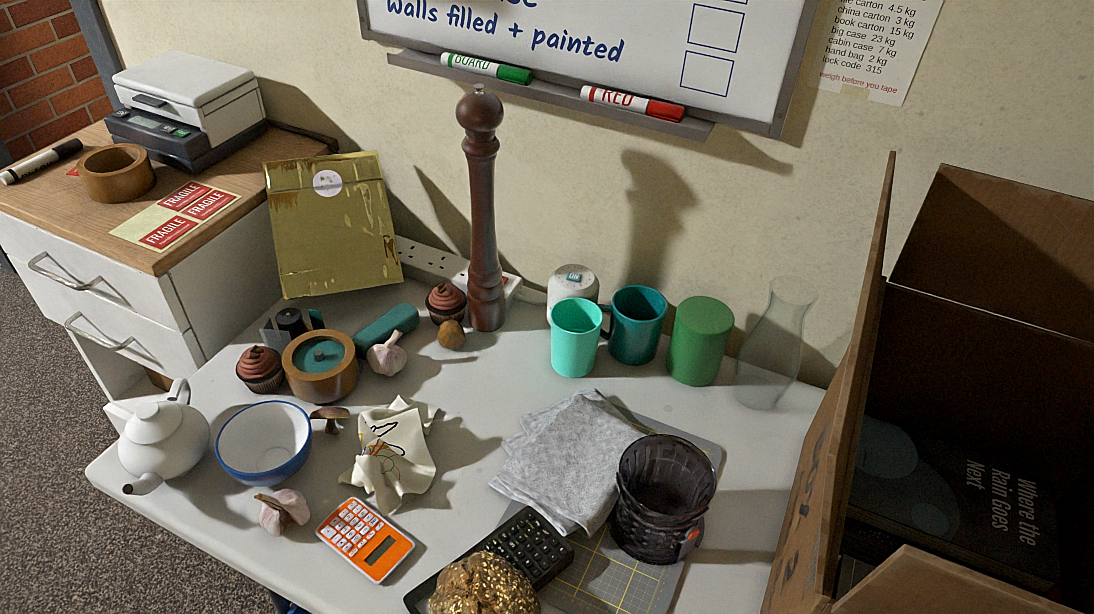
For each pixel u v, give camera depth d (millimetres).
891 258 873
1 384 1904
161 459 814
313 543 806
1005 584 351
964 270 707
